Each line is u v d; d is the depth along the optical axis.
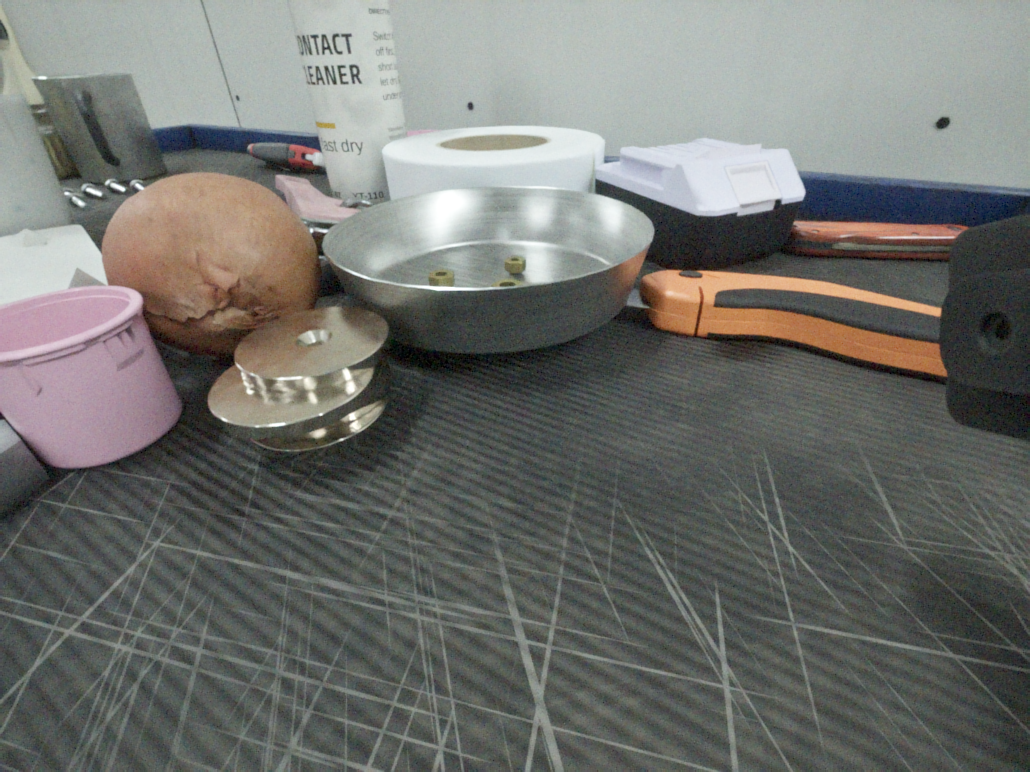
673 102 0.428
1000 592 0.119
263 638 0.115
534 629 0.115
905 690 0.102
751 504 0.144
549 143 0.344
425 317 0.178
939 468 0.153
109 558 0.134
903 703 0.100
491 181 0.299
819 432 0.169
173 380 0.206
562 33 0.446
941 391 0.186
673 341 0.222
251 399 0.150
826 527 0.136
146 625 0.118
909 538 0.133
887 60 0.347
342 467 0.161
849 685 0.103
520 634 0.114
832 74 0.366
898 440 0.164
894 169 0.374
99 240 0.365
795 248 0.302
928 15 0.327
